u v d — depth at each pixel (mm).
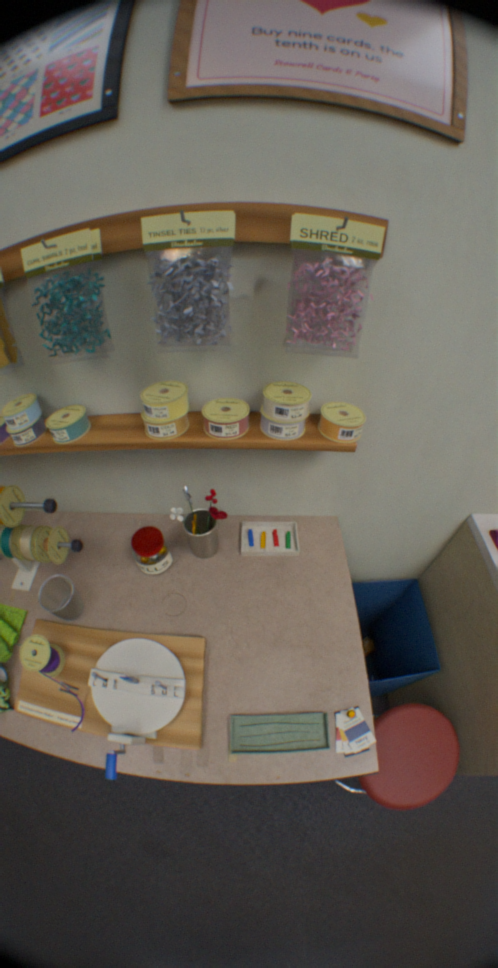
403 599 1134
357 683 516
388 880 596
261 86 147
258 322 434
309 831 815
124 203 274
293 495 733
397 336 446
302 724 462
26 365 441
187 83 135
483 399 527
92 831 703
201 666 509
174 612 598
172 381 489
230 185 274
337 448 507
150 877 594
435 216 288
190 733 426
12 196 211
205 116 187
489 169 202
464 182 234
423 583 1062
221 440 493
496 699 583
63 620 556
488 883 426
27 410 446
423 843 710
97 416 535
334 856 721
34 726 396
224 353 472
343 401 545
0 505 417
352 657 551
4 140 120
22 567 596
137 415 537
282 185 276
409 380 508
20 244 267
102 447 486
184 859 689
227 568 675
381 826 806
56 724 395
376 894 546
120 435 495
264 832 812
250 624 592
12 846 492
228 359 480
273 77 136
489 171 205
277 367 494
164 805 861
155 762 399
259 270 372
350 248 292
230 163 248
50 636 507
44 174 203
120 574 645
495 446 619
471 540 800
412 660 1004
